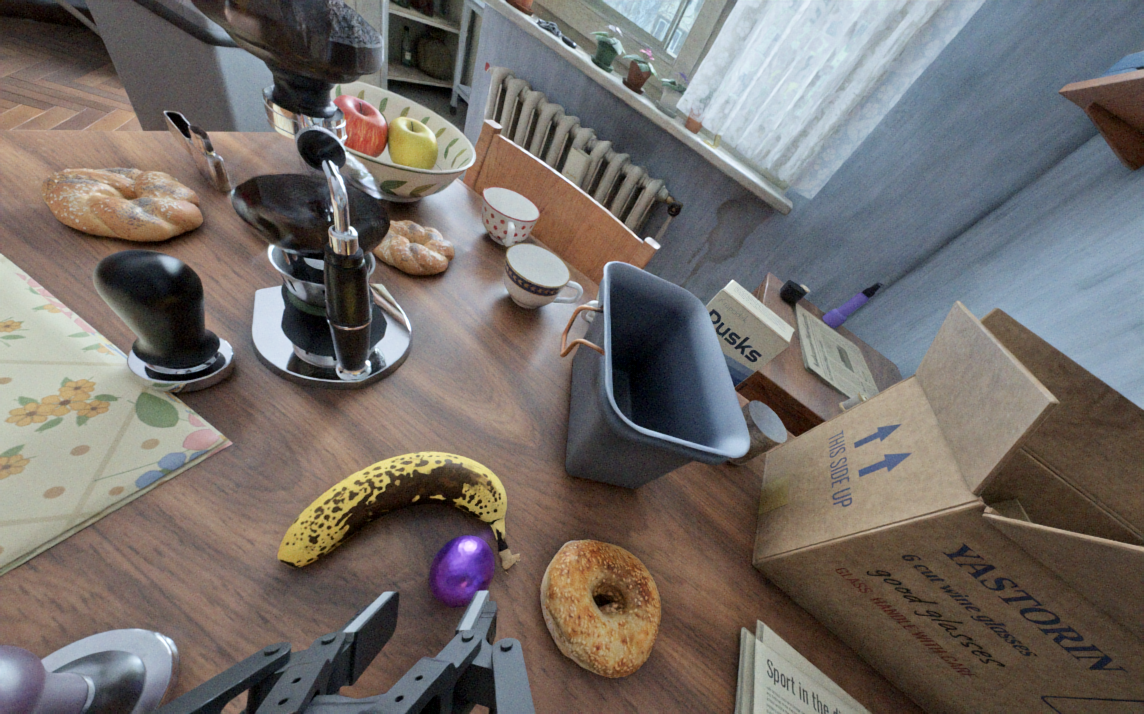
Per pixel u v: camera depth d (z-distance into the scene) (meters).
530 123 1.471
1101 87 0.685
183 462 0.218
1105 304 0.631
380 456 0.273
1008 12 0.902
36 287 0.243
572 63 1.294
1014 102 0.968
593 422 0.281
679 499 0.374
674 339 0.391
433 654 0.216
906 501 0.267
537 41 1.440
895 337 1.077
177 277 0.202
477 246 0.503
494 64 1.567
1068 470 0.339
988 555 0.237
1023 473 0.349
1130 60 0.685
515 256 0.454
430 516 0.262
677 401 0.343
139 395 0.229
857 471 0.329
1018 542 0.216
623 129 1.459
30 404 0.205
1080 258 0.733
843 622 0.336
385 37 2.044
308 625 0.200
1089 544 0.176
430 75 2.674
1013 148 1.010
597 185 1.573
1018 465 0.348
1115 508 0.335
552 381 0.402
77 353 0.229
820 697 0.284
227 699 0.118
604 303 0.298
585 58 1.311
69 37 1.431
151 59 0.856
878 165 1.158
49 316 0.235
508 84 1.459
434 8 2.602
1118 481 0.330
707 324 0.363
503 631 0.238
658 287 0.377
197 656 0.177
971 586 0.254
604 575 0.261
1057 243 0.806
